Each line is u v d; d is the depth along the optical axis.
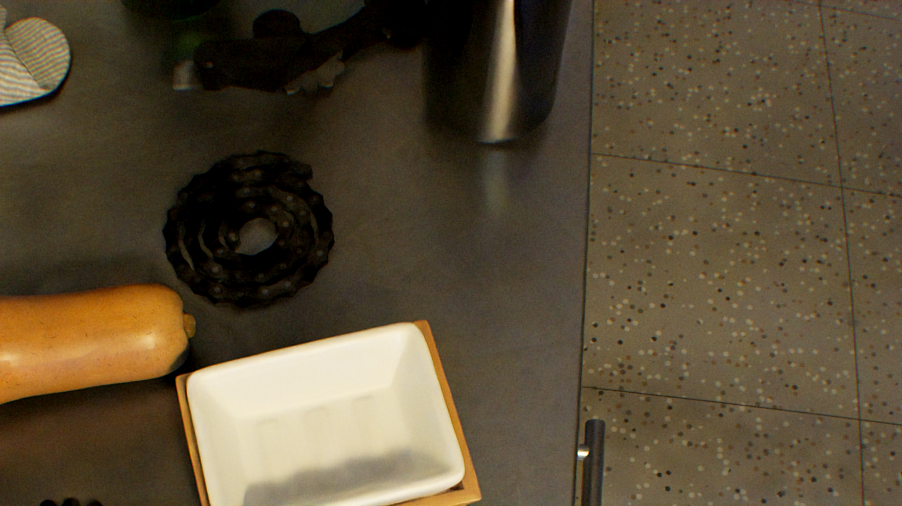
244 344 0.615
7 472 0.591
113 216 0.647
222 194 0.648
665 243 1.664
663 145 1.730
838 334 1.607
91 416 0.602
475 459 0.589
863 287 1.635
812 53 1.802
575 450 0.590
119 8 0.707
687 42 1.808
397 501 0.543
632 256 1.656
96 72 0.687
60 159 0.663
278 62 0.614
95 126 0.671
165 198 0.651
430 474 0.534
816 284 1.637
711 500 1.519
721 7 1.839
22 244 0.642
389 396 0.576
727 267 1.649
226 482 0.540
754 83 1.776
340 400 0.575
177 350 0.580
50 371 0.569
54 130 0.671
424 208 0.644
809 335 1.607
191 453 0.552
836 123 1.747
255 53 0.617
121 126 0.671
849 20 1.832
